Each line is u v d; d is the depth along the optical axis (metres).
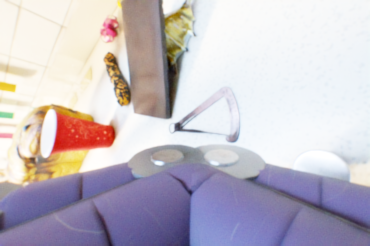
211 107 0.208
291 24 0.160
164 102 0.239
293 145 0.147
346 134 0.126
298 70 0.152
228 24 0.205
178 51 0.252
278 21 0.168
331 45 0.138
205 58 0.223
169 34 0.245
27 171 0.365
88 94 0.488
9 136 0.691
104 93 0.417
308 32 0.150
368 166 0.117
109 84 0.404
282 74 0.160
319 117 0.138
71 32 0.446
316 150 0.109
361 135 0.121
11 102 0.596
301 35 0.153
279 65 0.162
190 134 0.224
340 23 0.136
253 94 0.176
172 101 0.254
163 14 0.216
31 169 0.367
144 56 0.248
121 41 0.389
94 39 0.480
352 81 0.128
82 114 0.425
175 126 0.236
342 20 0.136
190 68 0.238
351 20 0.132
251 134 0.172
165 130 0.257
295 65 0.154
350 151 0.124
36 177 0.392
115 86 0.331
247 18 0.190
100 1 0.406
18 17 0.395
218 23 0.215
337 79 0.133
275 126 0.159
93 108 0.452
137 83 0.275
